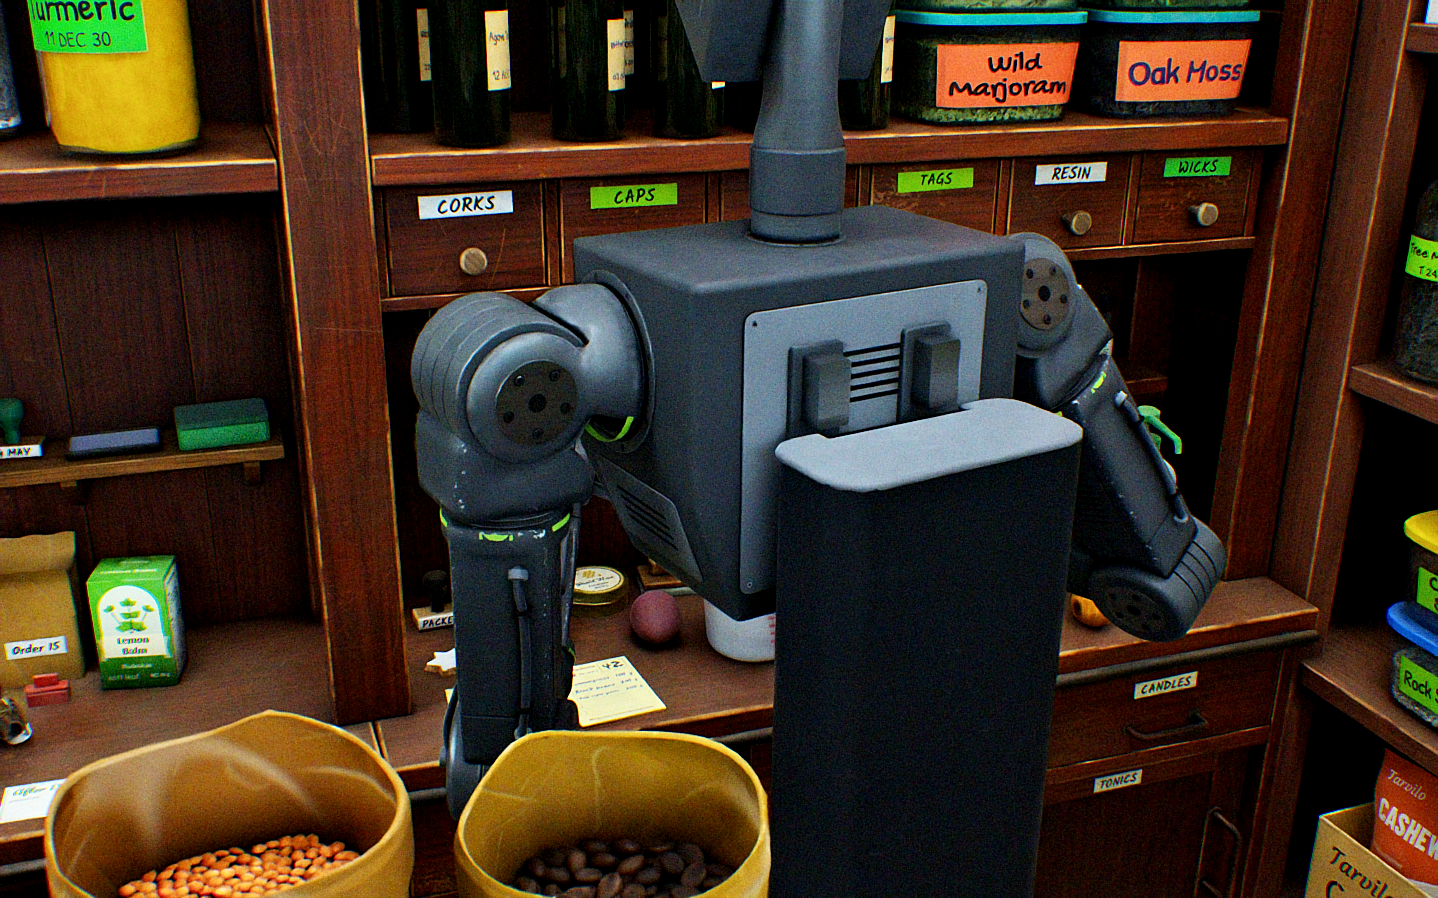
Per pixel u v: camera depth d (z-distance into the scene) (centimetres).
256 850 43.6
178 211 152.3
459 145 134.2
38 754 142.5
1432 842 171.6
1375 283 165.2
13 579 149.6
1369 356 168.8
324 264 131.3
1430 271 157.0
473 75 131.8
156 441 152.9
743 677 158.5
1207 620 172.8
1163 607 120.2
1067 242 161.3
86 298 152.1
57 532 159.5
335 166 128.7
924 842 93.1
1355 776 217.0
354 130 128.2
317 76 125.6
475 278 139.8
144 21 121.6
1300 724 186.4
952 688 89.9
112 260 151.7
